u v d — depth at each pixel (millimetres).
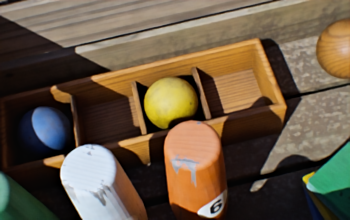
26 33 520
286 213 526
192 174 374
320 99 592
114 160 378
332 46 557
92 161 377
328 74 609
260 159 560
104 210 392
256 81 603
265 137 573
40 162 515
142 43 575
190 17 554
